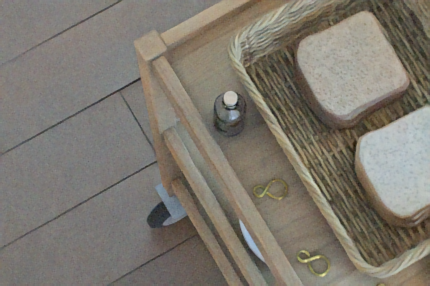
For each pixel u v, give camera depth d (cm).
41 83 234.6
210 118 142.8
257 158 141.5
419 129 135.9
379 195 134.0
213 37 145.6
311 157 140.9
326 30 139.3
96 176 229.5
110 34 237.4
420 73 143.9
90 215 227.5
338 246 138.6
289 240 138.8
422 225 138.7
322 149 141.0
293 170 141.1
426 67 144.0
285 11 137.0
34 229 226.9
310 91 137.7
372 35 139.1
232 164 141.3
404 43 144.6
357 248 137.9
